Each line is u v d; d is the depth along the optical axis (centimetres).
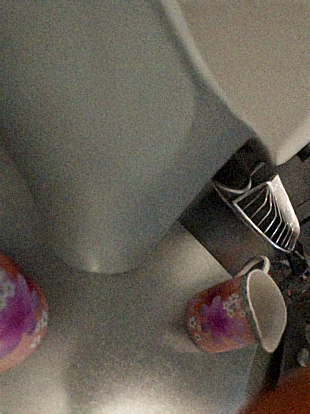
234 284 15.4
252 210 64.2
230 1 16.5
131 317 15.6
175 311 19.0
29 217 12.2
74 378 10.7
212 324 16.1
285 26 15.9
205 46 18.5
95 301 14.0
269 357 169.4
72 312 12.4
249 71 18.2
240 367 21.7
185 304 20.2
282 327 15.5
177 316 18.9
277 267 184.6
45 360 9.9
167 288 19.5
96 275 14.9
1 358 6.9
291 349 159.1
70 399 9.9
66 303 12.3
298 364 158.2
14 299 6.3
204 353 19.2
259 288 19.1
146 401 13.3
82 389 10.7
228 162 49.5
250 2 16.1
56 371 10.1
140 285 17.5
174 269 21.2
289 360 149.5
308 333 186.4
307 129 19.8
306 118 18.9
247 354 23.5
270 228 60.8
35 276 11.3
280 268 180.9
